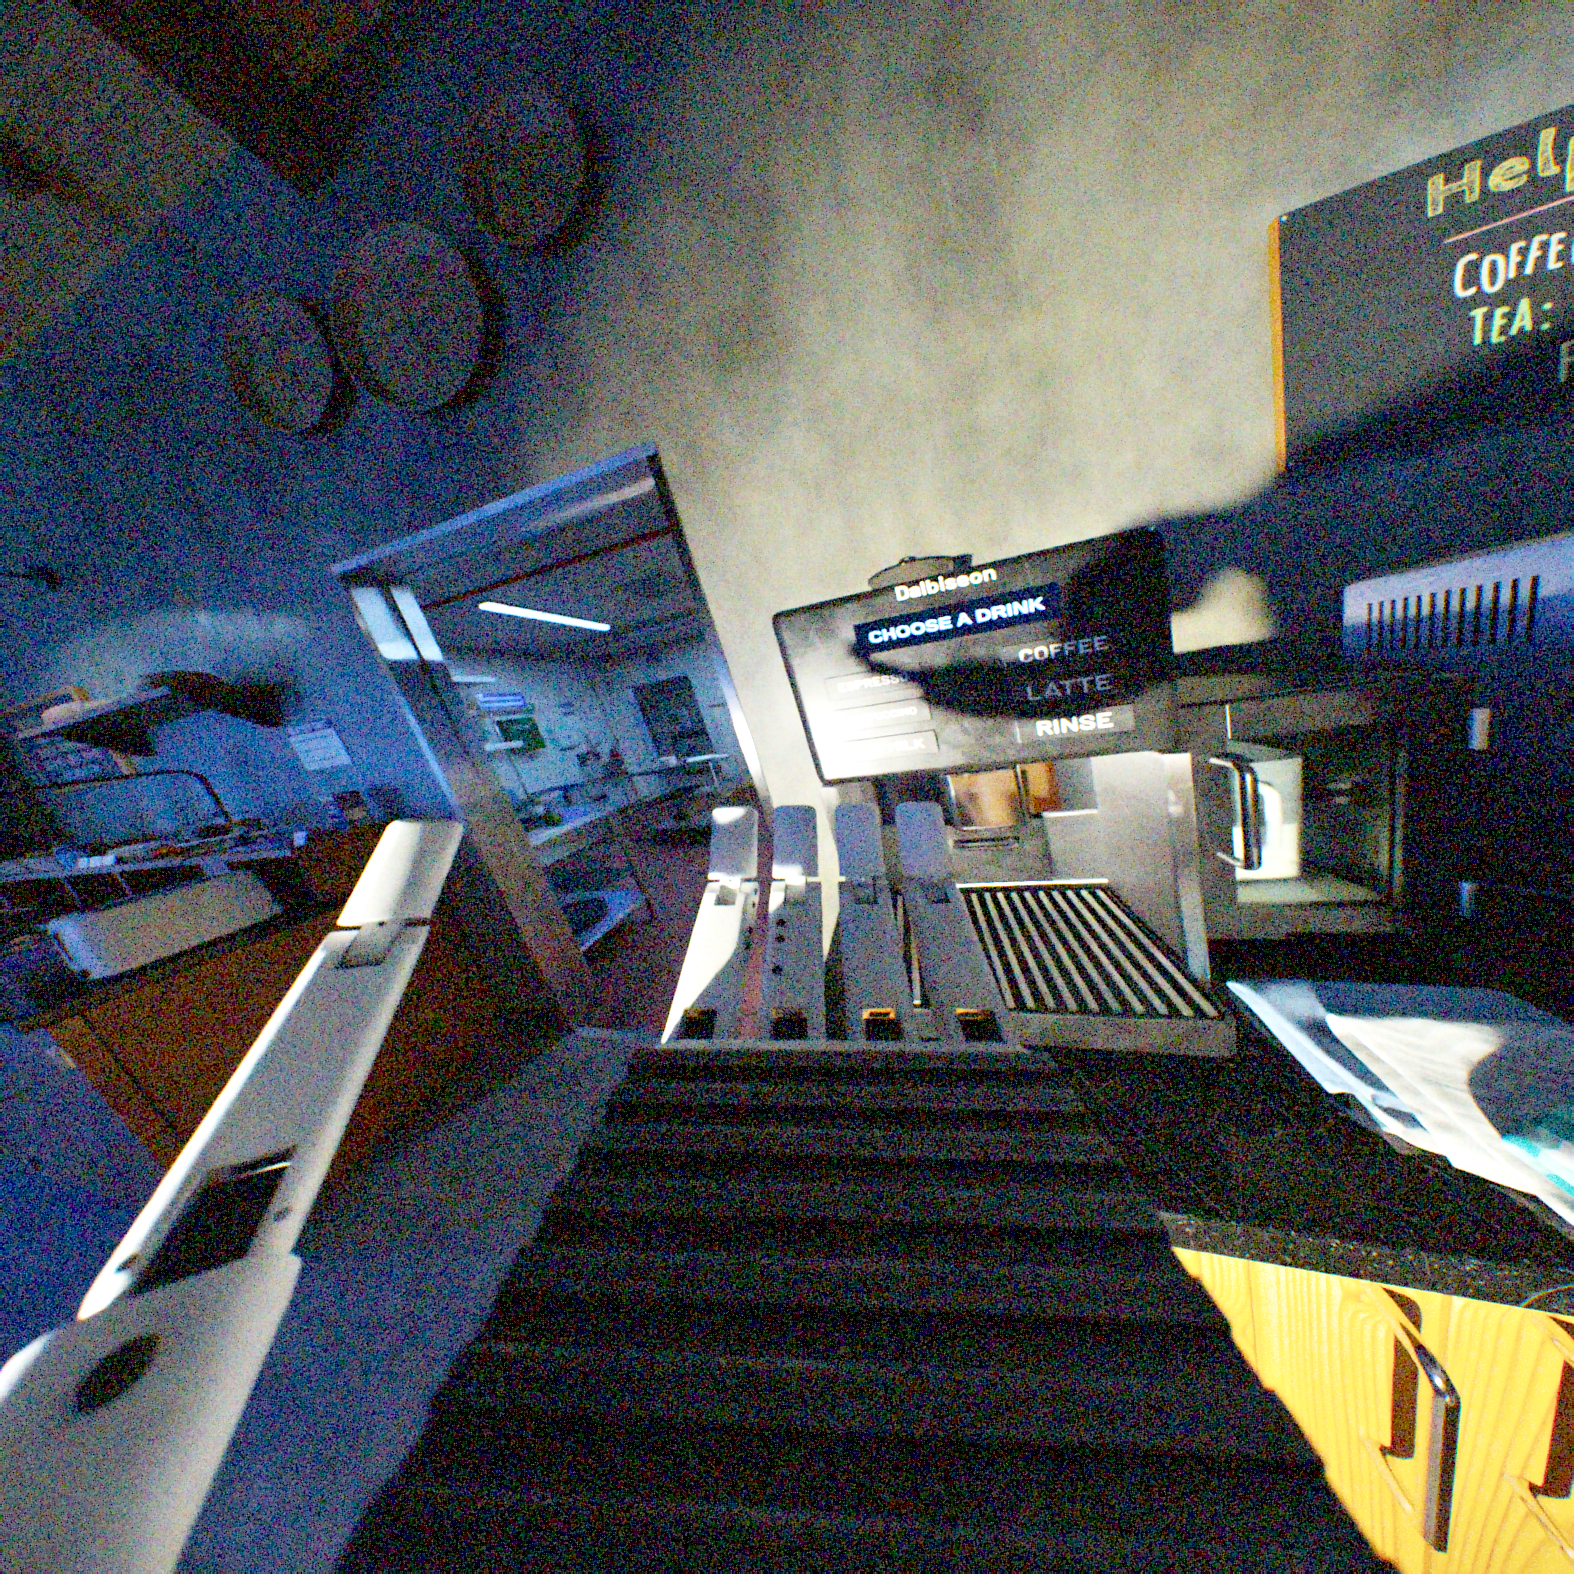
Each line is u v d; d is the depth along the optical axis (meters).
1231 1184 0.252
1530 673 0.432
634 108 0.690
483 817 1.311
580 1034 1.416
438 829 0.097
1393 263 0.540
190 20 0.668
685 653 5.291
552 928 1.447
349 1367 0.714
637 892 2.170
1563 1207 0.215
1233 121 0.548
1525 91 0.491
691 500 0.846
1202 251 0.586
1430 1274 0.215
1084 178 0.593
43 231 0.951
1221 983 0.396
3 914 1.498
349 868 1.213
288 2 0.720
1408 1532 0.309
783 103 0.645
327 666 1.222
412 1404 0.661
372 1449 0.623
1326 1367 0.284
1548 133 0.487
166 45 0.659
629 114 0.694
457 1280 0.808
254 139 0.769
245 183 0.877
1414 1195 0.235
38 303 1.068
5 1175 1.235
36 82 0.775
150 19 0.635
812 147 0.652
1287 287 0.567
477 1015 1.426
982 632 0.329
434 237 0.790
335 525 1.072
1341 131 0.530
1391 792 0.375
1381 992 0.347
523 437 0.891
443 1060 1.313
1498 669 0.454
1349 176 0.538
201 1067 0.907
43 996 0.830
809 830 0.125
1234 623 0.695
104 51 0.751
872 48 0.606
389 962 0.078
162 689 1.117
